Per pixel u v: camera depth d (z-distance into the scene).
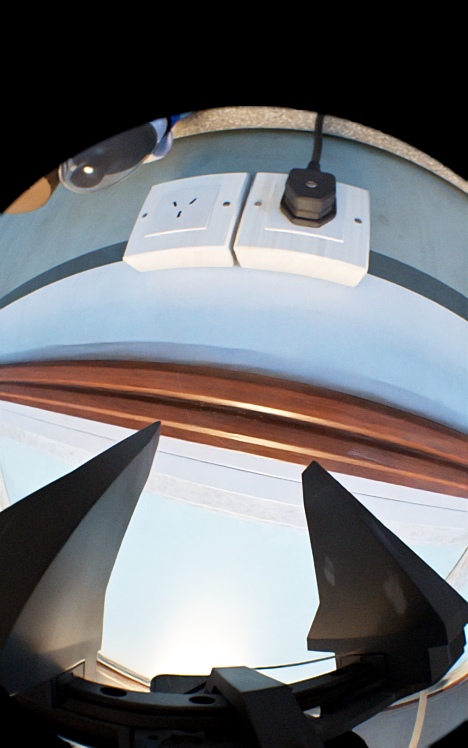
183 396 0.142
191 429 0.152
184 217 0.091
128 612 0.324
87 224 0.113
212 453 0.171
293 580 0.231
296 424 0.139
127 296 0.139
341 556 0.064
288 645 0.283
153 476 0.202
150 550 0.249
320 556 0.074
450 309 0.107
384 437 0.131
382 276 0.111
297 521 0.195
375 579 0.050
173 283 0.133
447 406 0.131
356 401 0.126
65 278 0.136
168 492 0.205
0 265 0.124
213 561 0.237
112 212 0.109
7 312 0.153
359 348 0.132
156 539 0.240
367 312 0.123
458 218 0.065
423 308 0.113
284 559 0.222
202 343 0.145
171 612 0.291
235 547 0.226
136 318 0.144
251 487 0.174
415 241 0.093
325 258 0.094
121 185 0.094
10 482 0.285
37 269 0.131
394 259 0.104
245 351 0.144
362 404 0.125
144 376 0.138
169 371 0.135
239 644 0.299
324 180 0.056
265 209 0.086
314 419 0.134
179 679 0.074
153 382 0.139
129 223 0.115
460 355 0.116
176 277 0.132
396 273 0.108
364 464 0.141
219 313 0.138
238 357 0.146
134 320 0.145
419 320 0.116
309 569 0.223
